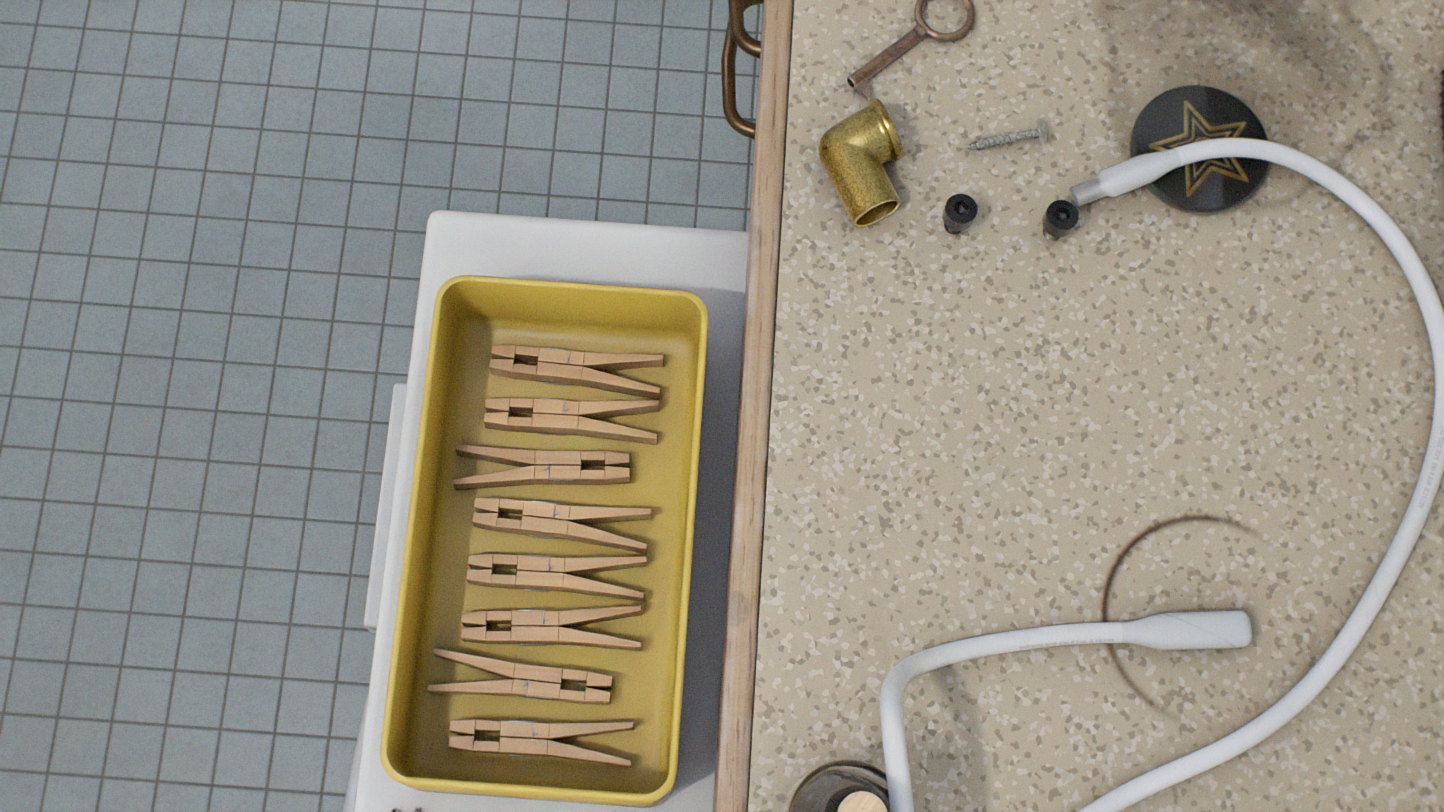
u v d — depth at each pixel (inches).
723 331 27.39
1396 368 25.30
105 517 60.35
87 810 57.32
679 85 65.81
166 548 60.05
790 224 25.85
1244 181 25.89
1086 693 23.79
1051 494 24.64
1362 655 24.00
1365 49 26.90
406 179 64.45
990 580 24.25
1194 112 26.18
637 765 25.20
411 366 27.21
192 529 60.27
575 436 26.70
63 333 62.39
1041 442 24.88
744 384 25.13
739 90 65.78
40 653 58.87
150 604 59.44
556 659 25.65
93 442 61.17
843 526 24.45
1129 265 25.73
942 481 24.68
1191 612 23.69
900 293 25.54
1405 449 24.93
